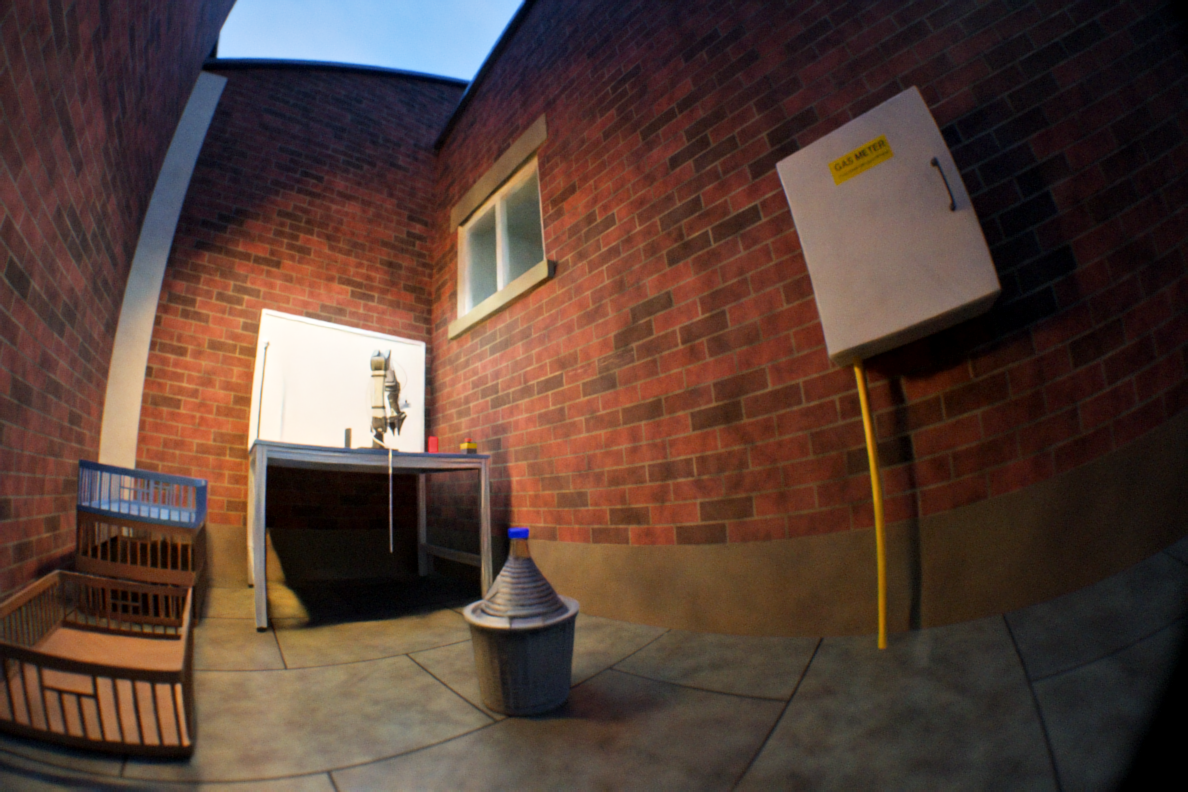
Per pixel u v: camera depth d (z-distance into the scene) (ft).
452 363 9.924
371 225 10.769
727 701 2.479
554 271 7.357
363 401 8.880
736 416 4.315
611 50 6.886
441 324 10.722
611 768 1.992
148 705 1.790
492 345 8.623
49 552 2.963
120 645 2.451
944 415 2.447
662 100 5.797
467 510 8.490
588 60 7.396
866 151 2.785
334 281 9.706
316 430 8.023
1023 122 1.737
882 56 3.063
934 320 2.259
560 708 2.907
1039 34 1.355
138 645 2.628
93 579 2.642
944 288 2.167
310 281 9.294
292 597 6.026
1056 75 1.285
